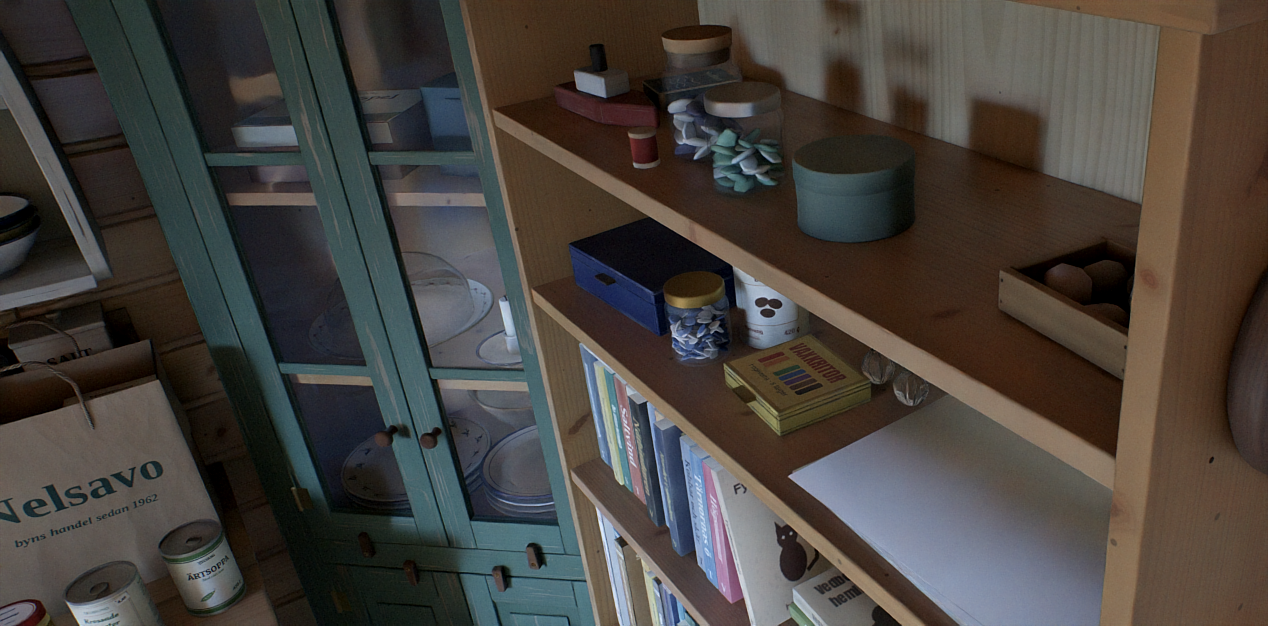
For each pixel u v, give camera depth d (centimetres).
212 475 168.5
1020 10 80.8
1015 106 84.6
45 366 128.6
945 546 75.9
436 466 150.1
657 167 91.3
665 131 100.8
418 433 147.5
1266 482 55.3
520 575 158.5
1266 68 40.9
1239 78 40.1
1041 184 82.1
